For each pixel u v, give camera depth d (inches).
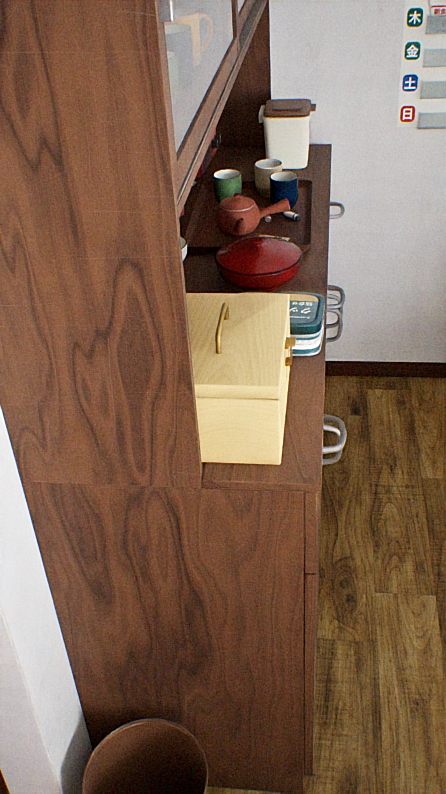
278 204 72.90
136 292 39.69
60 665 56.38
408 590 81.45
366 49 88.49
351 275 104.54
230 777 64.79
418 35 87.00
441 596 80.59
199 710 59.86
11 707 51.70
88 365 42.62
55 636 55.18
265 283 62.19
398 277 103.91
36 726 52.66
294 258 63.17
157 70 33.40
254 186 82.42
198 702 59.28
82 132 35.31
